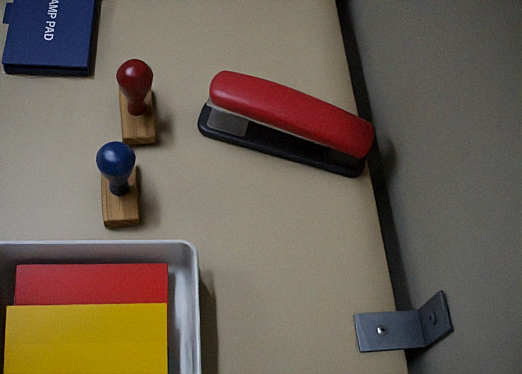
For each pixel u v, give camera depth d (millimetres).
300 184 572
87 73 594
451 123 471
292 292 527
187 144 578
